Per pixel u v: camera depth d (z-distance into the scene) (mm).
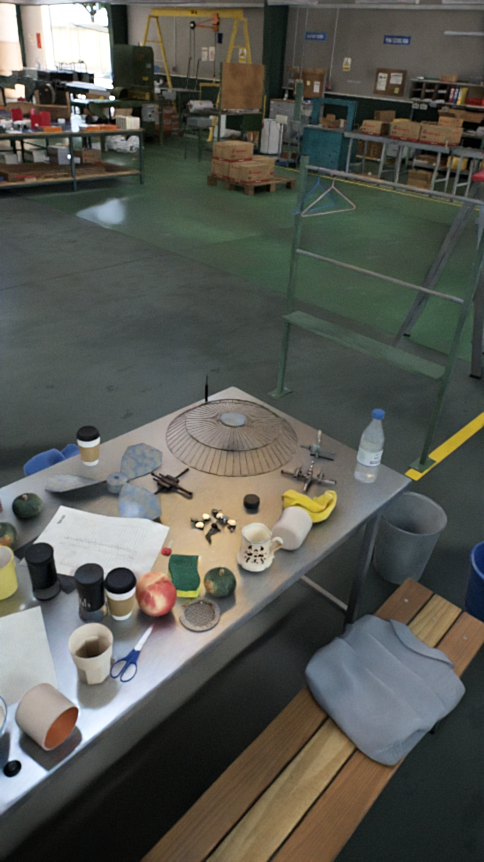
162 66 16302
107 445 1775
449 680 1497
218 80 15242
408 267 6096
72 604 1266
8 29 19001
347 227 7400
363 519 1564
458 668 1539
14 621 1218
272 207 8105
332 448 1839
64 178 8003
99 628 1122
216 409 1885
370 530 1803
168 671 1144
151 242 6278
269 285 5343
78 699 1084
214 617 1254
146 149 11942
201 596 1307
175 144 12838
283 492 1637
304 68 13360
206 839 1169
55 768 980
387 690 1387
